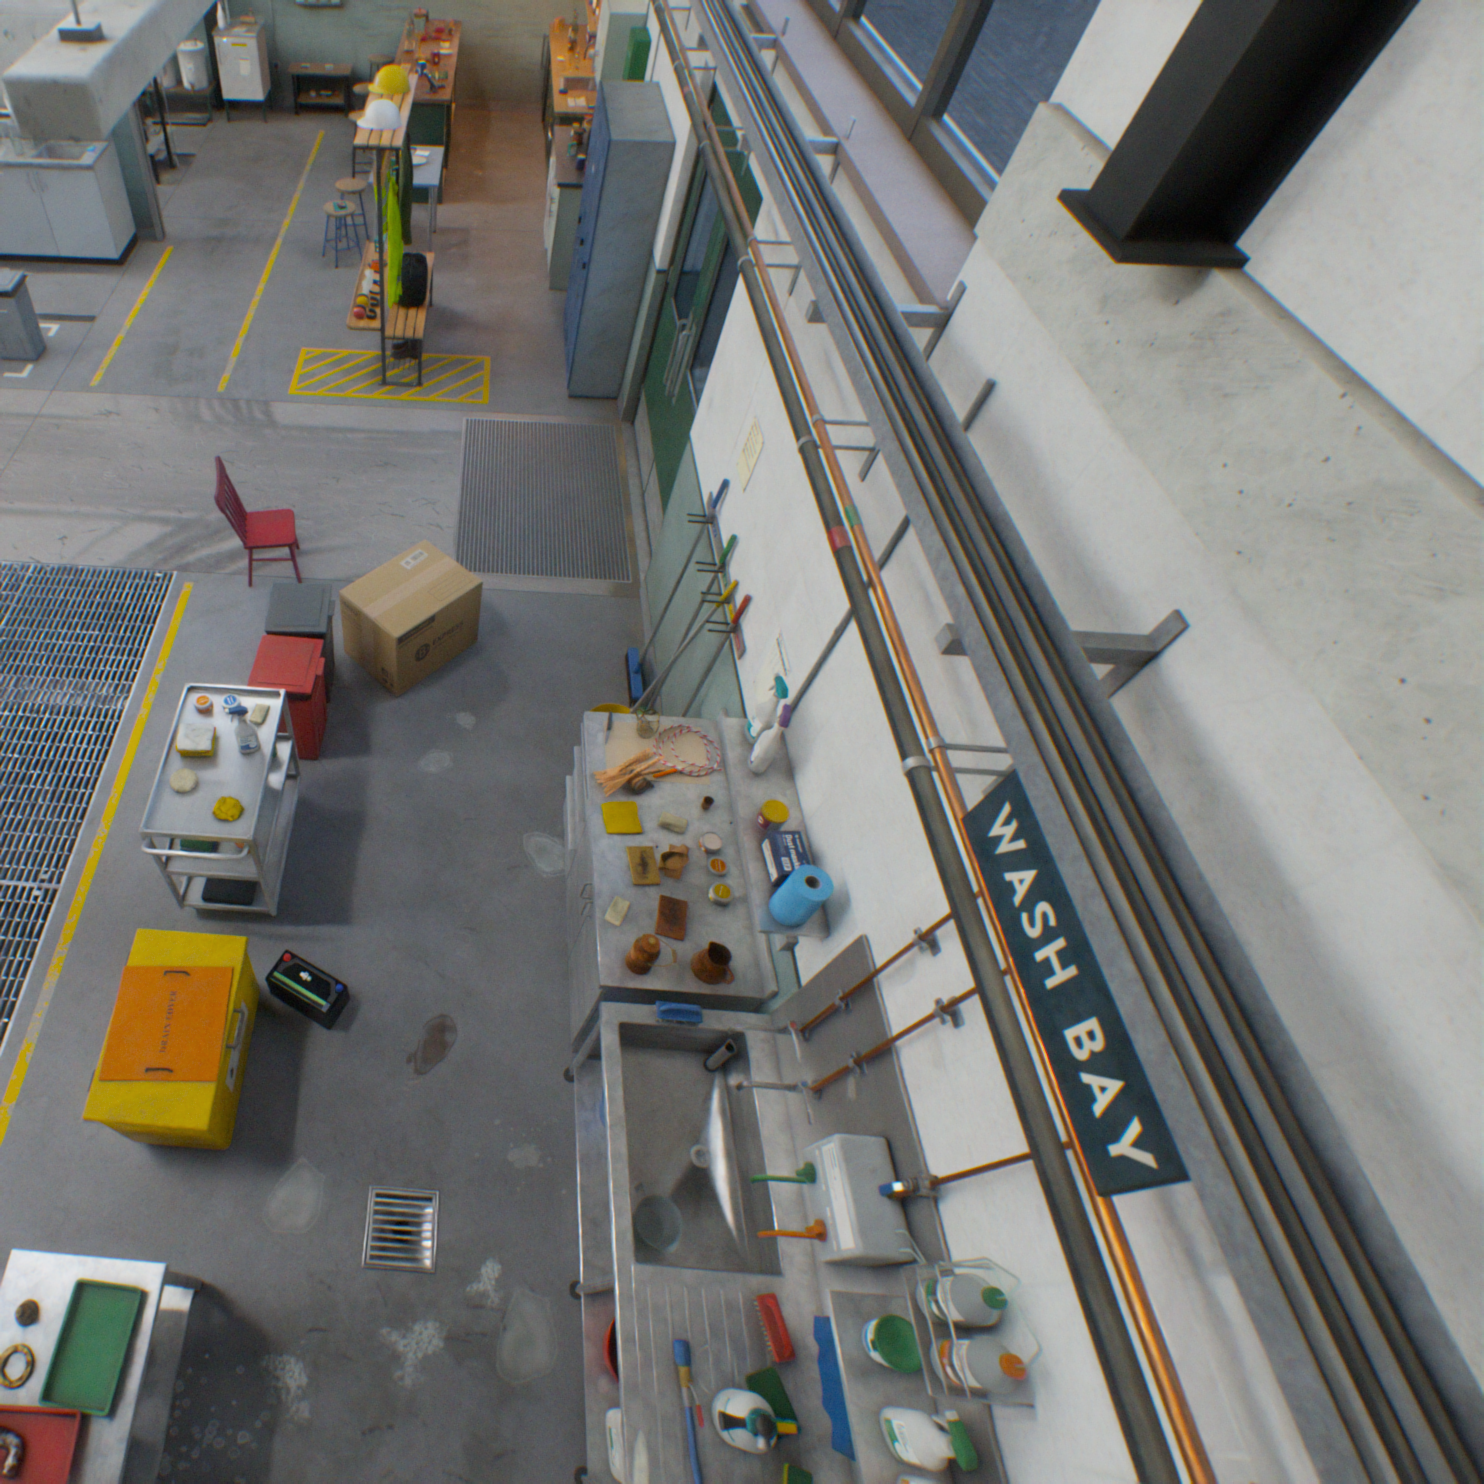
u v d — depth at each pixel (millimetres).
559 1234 3289
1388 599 1035
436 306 7703
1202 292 1331
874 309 2068
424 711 4855
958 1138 1863
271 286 7914
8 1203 3342
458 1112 3555
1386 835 1058
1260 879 1217
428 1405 2973
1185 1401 1066
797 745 2863
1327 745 1136
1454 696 960
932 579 2113
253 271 8092
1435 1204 981
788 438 3129
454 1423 2944
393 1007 3822
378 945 4000
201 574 5536
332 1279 3196
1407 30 1097
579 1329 3107
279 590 4525
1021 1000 1387
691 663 4209
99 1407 2332
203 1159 3441
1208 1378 1245
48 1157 3442
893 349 1959
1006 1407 1658
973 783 1894
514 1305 3150
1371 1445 779
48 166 7405
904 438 1734
